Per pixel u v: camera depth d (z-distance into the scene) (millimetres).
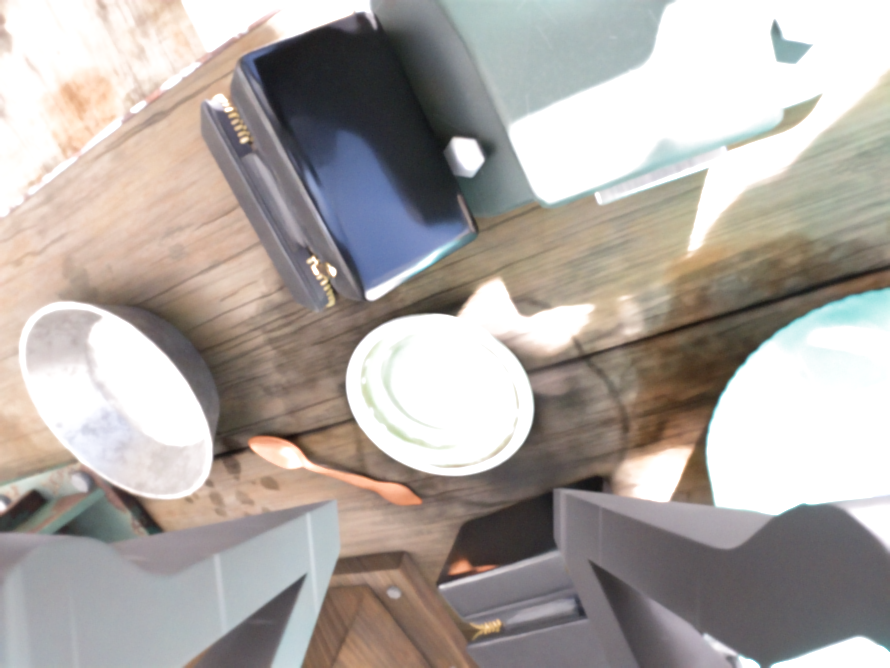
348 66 187
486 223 248
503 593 271
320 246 205
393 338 270
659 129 150
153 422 363
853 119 194
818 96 194
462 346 269
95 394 359
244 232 279
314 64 182
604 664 255
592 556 81
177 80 252
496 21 139
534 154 161
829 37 173
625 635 69
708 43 136
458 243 214
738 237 224
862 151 198
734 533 53
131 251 302
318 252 213
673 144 152
